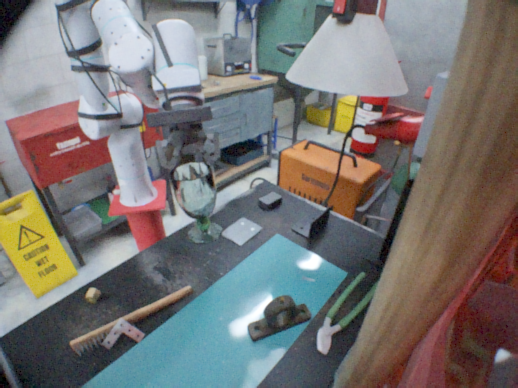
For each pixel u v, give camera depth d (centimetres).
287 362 53.3
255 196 99.5
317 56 58.7
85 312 58.5
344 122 383.1
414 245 6.4
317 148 136.3
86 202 202.2
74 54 75.5
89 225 180.9
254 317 60.8
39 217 146.4
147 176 113.5
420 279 6.6
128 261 71.6
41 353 49.5
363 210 105.1
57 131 131.4
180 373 50.0
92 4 66.2
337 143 361.4
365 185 116.6
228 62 231.3
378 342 8.7
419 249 6.3
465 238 5.5
